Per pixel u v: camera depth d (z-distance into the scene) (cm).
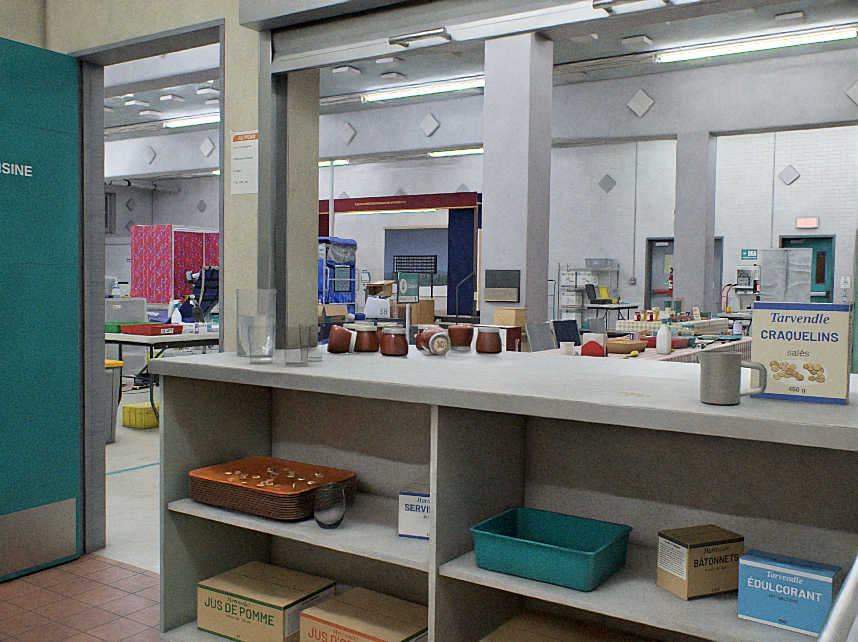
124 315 875.9
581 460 220.3
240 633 239.9
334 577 268.0
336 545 210.7
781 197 1633.4
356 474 261.8
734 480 199.1
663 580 181.9
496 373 214.5
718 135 1192.6
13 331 316.0
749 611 165.2
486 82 733.7
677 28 994.4
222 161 291.7
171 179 2599.4
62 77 329.7
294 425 275.4
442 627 196.5
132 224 2584.6
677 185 1194.3
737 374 163.4
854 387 195.4
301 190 281.1
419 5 236.7
